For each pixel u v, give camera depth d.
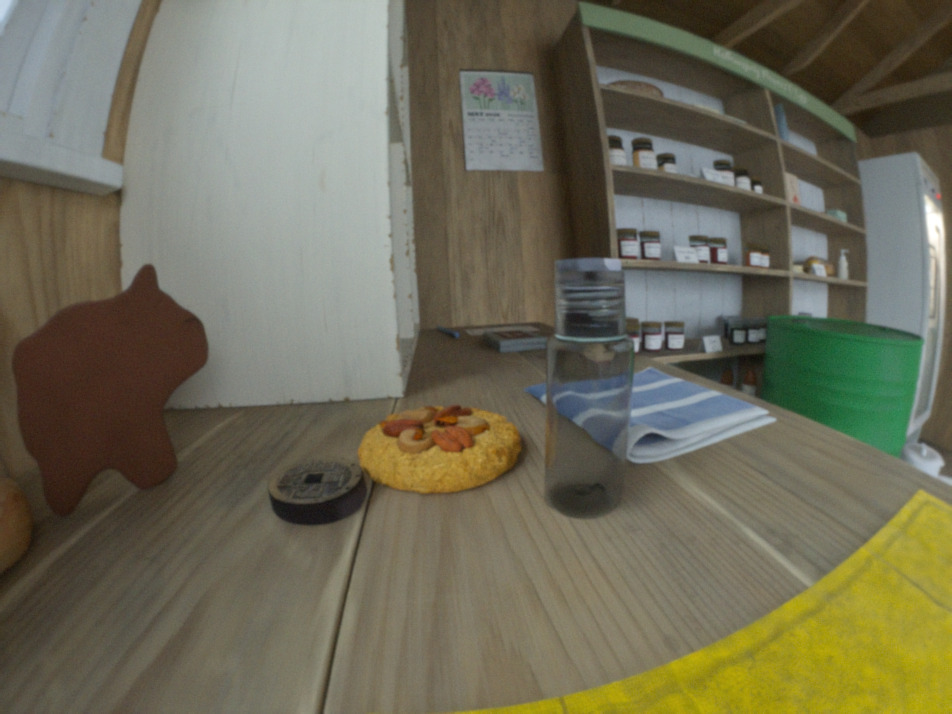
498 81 1.076
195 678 0.053
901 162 0.747
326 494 0.140
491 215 1.185
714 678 0.050
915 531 0.054
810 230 1.308
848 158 1.012
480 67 1.062
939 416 0.994
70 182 0.156
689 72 0.986
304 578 0.101
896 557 0.051
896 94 0.655
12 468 0.112
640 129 1.111
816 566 0.071
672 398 0.241
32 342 0.090
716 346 1.060
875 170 0.948
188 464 0.179
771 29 0.909
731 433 0.180
